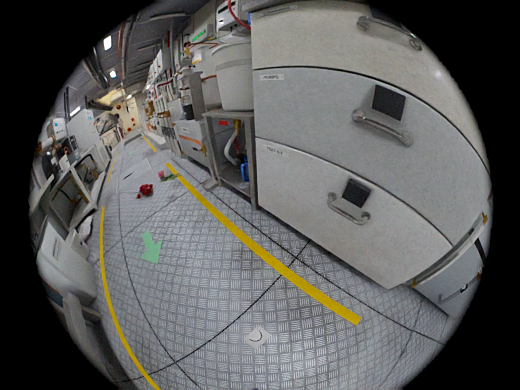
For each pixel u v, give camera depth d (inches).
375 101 5.81
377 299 15.32
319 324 14.68
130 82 80.14
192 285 19.28
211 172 38.24
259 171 21.08
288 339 13.61
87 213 27.94
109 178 49.20
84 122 25.36
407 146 6.18
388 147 7.55
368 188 10.62
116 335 8.37
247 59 12.58
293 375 9.14
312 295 18.00
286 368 10.19
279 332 14.48
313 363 10.23
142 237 25.20
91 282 12.98
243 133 37.40
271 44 7.58
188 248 24.10
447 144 2.88
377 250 12.92
